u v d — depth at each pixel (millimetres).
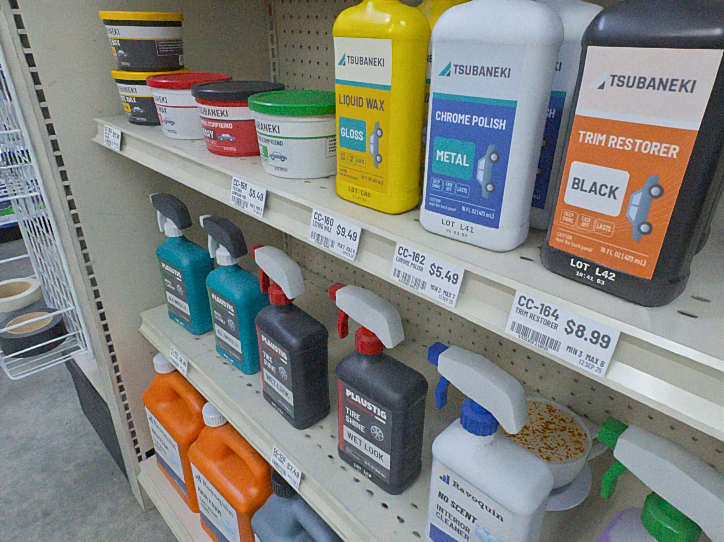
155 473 1096
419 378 579
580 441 608
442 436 498
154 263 1004
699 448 643
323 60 924
